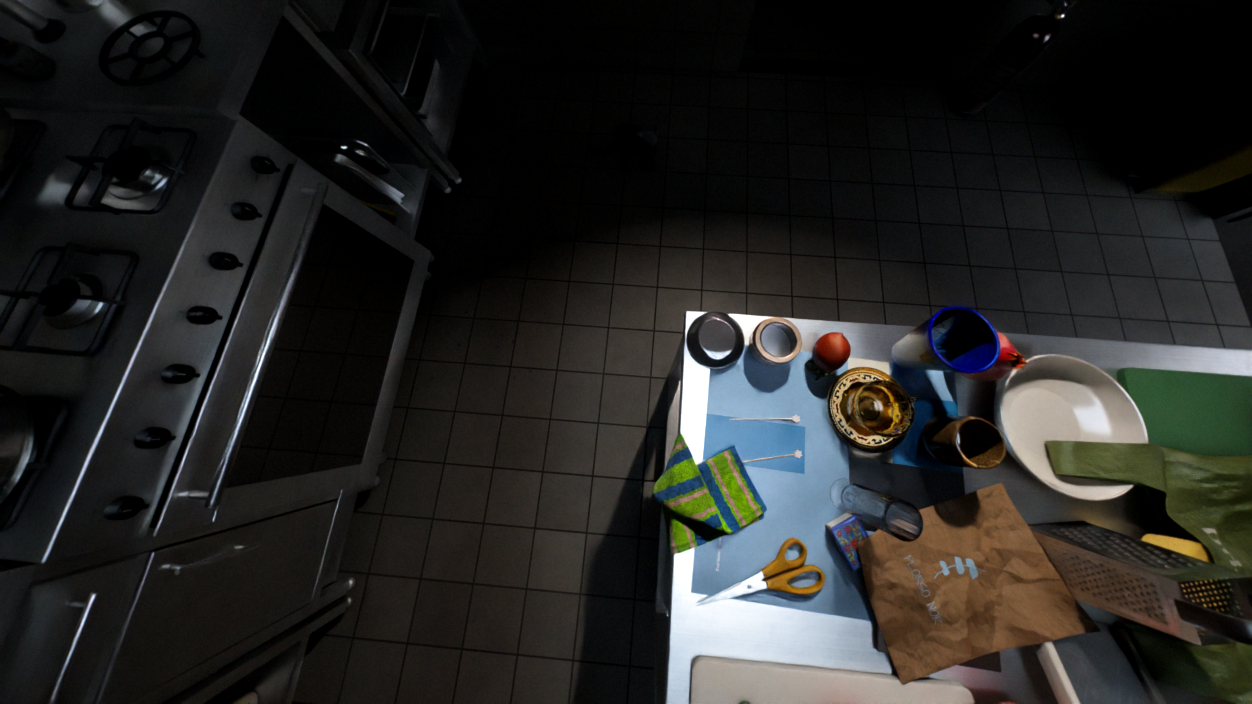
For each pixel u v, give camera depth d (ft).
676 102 6.279
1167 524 1.877
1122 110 5.885
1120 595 1.522
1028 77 6.132
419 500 4.704
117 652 2.464
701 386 2.134
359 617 4.380
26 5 3.019
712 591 1.865
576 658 4.242
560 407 4.979
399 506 4.689
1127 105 5.821
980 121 6.086
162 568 2.664
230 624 3.132
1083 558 1.643
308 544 3.807
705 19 5.625
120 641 2.477
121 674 2.490
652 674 4.192
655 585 4.421
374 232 4.082
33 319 2.247
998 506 1.943
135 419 2.333
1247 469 1.793
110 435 2.230
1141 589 1.457
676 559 1.906
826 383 2.127
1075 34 5.432
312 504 3.828
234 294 2.826
